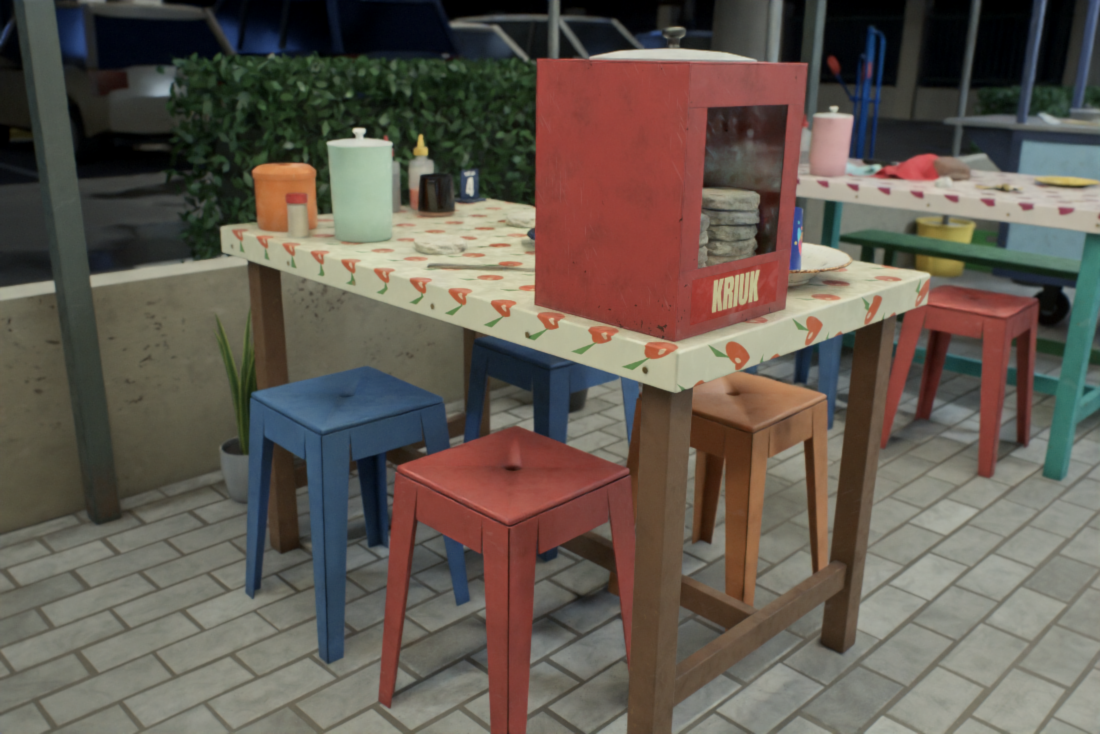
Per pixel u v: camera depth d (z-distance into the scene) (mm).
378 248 1807
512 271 1634
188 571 2127
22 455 2268
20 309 2193
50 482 2327
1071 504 2522
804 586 1737
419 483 1538
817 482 1972
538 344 1382
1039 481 2659
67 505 2369
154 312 2413
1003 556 2254
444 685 1758
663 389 1279
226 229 1991
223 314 2545
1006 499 2549
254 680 1764
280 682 1757
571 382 2148
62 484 2348
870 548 2277
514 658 1449
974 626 1972
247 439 2415
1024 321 2696
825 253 1640
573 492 1491
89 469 2276
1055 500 2548
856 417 1739
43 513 2332
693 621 1969
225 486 2543
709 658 1528
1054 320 4215
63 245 2123
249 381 2374
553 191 1342
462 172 2358
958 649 1890
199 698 1710
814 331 1431
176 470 2551
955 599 2067
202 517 2374
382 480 2164
